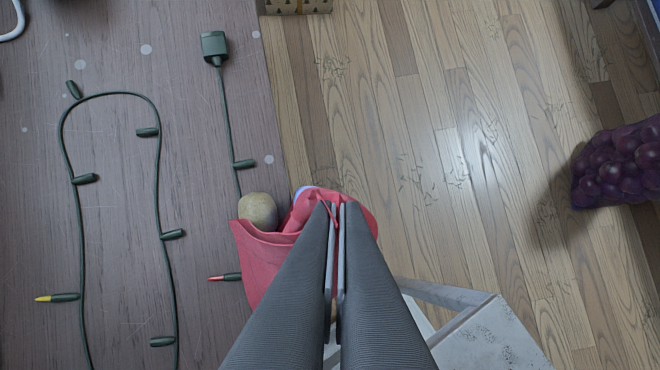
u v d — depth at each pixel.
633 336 1.208
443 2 1.380
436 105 1.304
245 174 0.445
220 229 0.431
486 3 1.393
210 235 0.429
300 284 0.069
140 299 0.411
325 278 0.075
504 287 1.206
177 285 0.417
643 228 1.277
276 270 0.253
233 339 0.411
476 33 1.367
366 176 1.239
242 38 0.476
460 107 1.309
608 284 1.233
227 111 0.457
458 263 1.209
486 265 1.215
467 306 0.567
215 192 0.438
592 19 1.414
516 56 1.362
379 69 1.313
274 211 0.405
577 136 1.321
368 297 0.067
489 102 1.321
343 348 0.061
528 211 1.258
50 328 0.400
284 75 1.283
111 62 0.458
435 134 1.284
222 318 0.414
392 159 1.257
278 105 1.262
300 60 1.297
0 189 0.422
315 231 0.086
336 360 0.922
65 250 0.415
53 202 0.423
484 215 1.245
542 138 1.310
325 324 0.074
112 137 0.441
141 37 0.466
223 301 0.417
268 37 1.304
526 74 1.351
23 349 0.394
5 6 0.461
